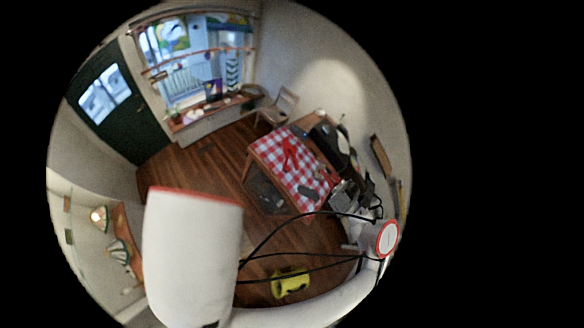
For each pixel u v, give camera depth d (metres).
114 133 0.858
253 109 2.026
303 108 1.193
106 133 0.745
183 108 1.372
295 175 0.577
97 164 0.667
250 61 1.160
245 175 1.022
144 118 1.093
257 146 0.647
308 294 0.709
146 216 0.073
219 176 1.565
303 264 1.008
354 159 0.659
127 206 0.763
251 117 2.046
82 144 0.393
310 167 0.597
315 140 0.652
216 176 1.565
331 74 0.477
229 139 1.816
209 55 0.806
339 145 0.544
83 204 0.299
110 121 0.699
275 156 0.626
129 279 0.354
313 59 0.511
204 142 1.801
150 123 1.231
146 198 1.430
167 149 1.773
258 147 0.646
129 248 0.525
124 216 0.652
